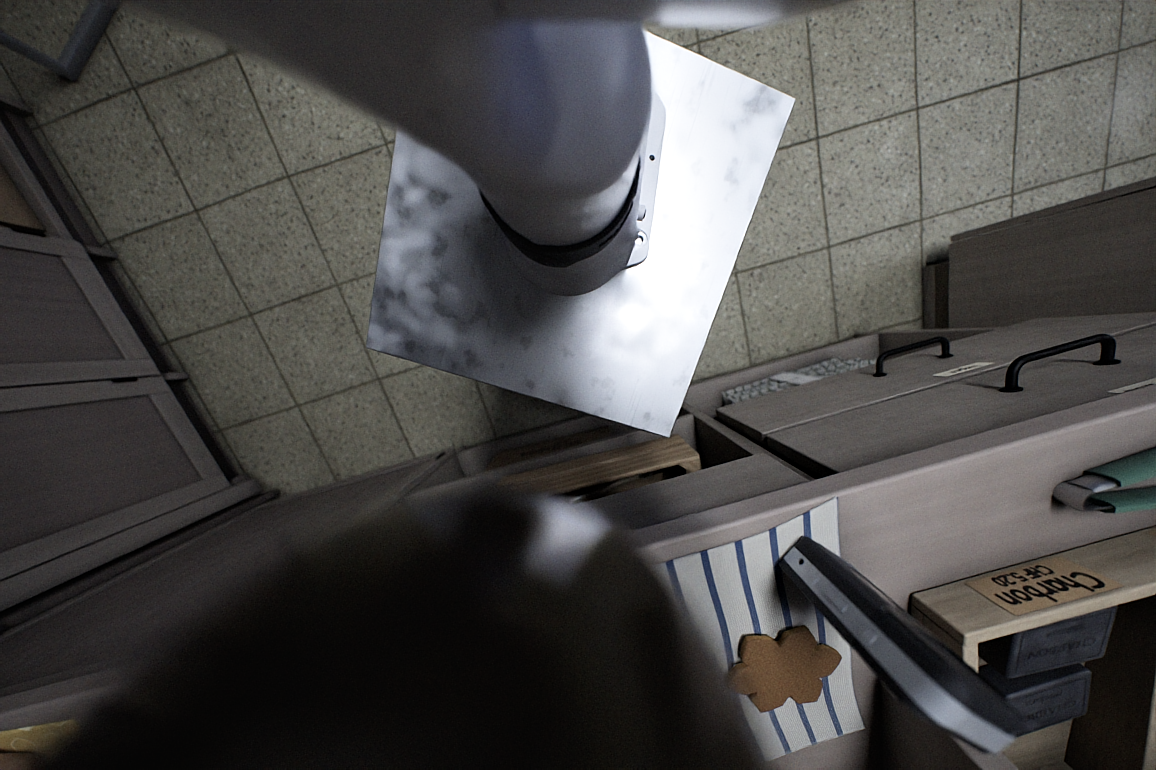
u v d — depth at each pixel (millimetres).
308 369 1048
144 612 501
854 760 340
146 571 720
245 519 947
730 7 72
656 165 339
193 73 832
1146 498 245
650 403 417
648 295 382
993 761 221
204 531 916
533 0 70
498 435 1132
